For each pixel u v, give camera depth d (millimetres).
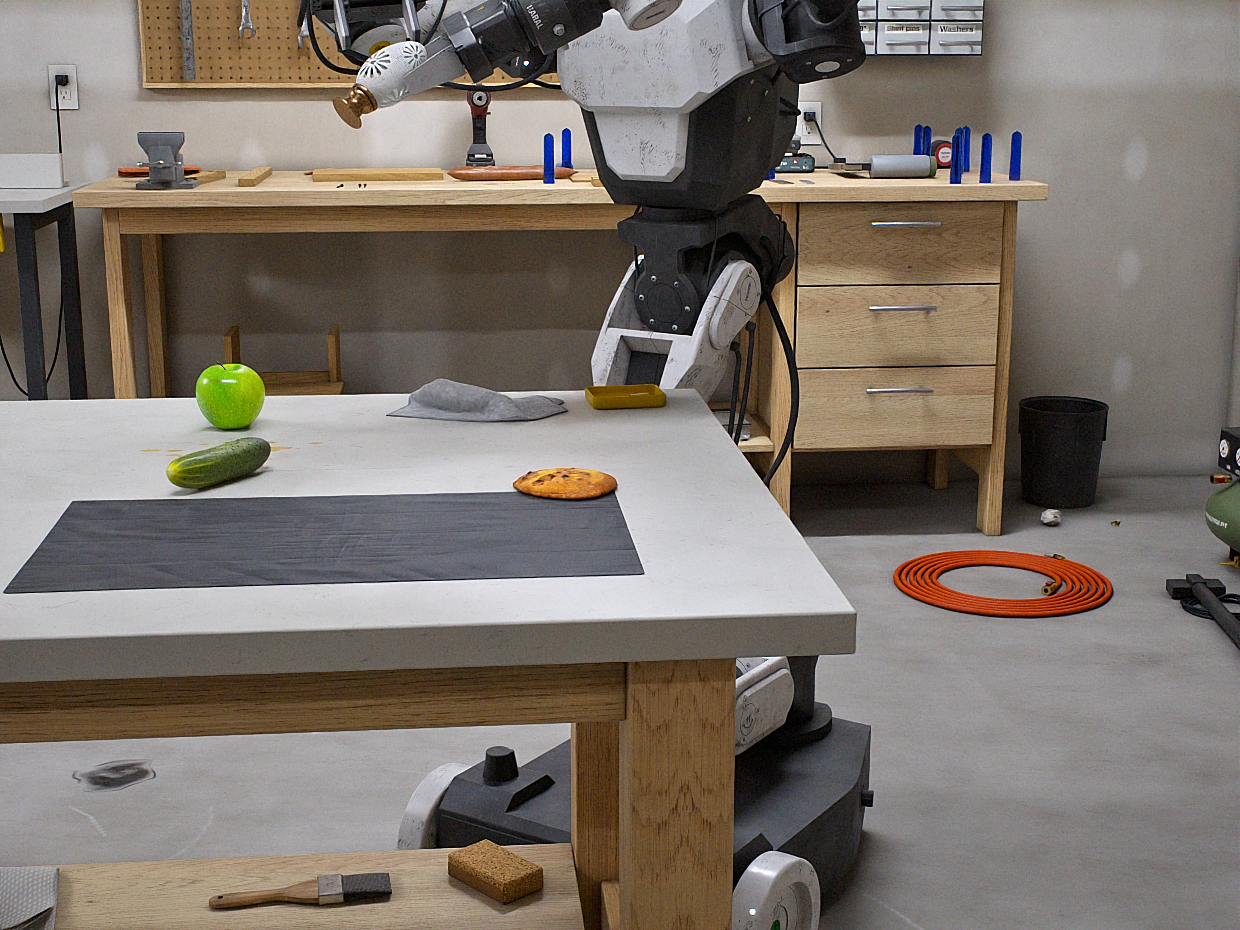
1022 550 4318
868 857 2682
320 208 4088
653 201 2304
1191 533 4470
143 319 4681
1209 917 2498
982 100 4766
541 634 1312
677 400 2126
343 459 1821
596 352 2348
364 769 3008
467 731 3175
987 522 4434
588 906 2171
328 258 4692
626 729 1445
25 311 4059
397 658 1305
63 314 4658
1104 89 4793
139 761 3041
